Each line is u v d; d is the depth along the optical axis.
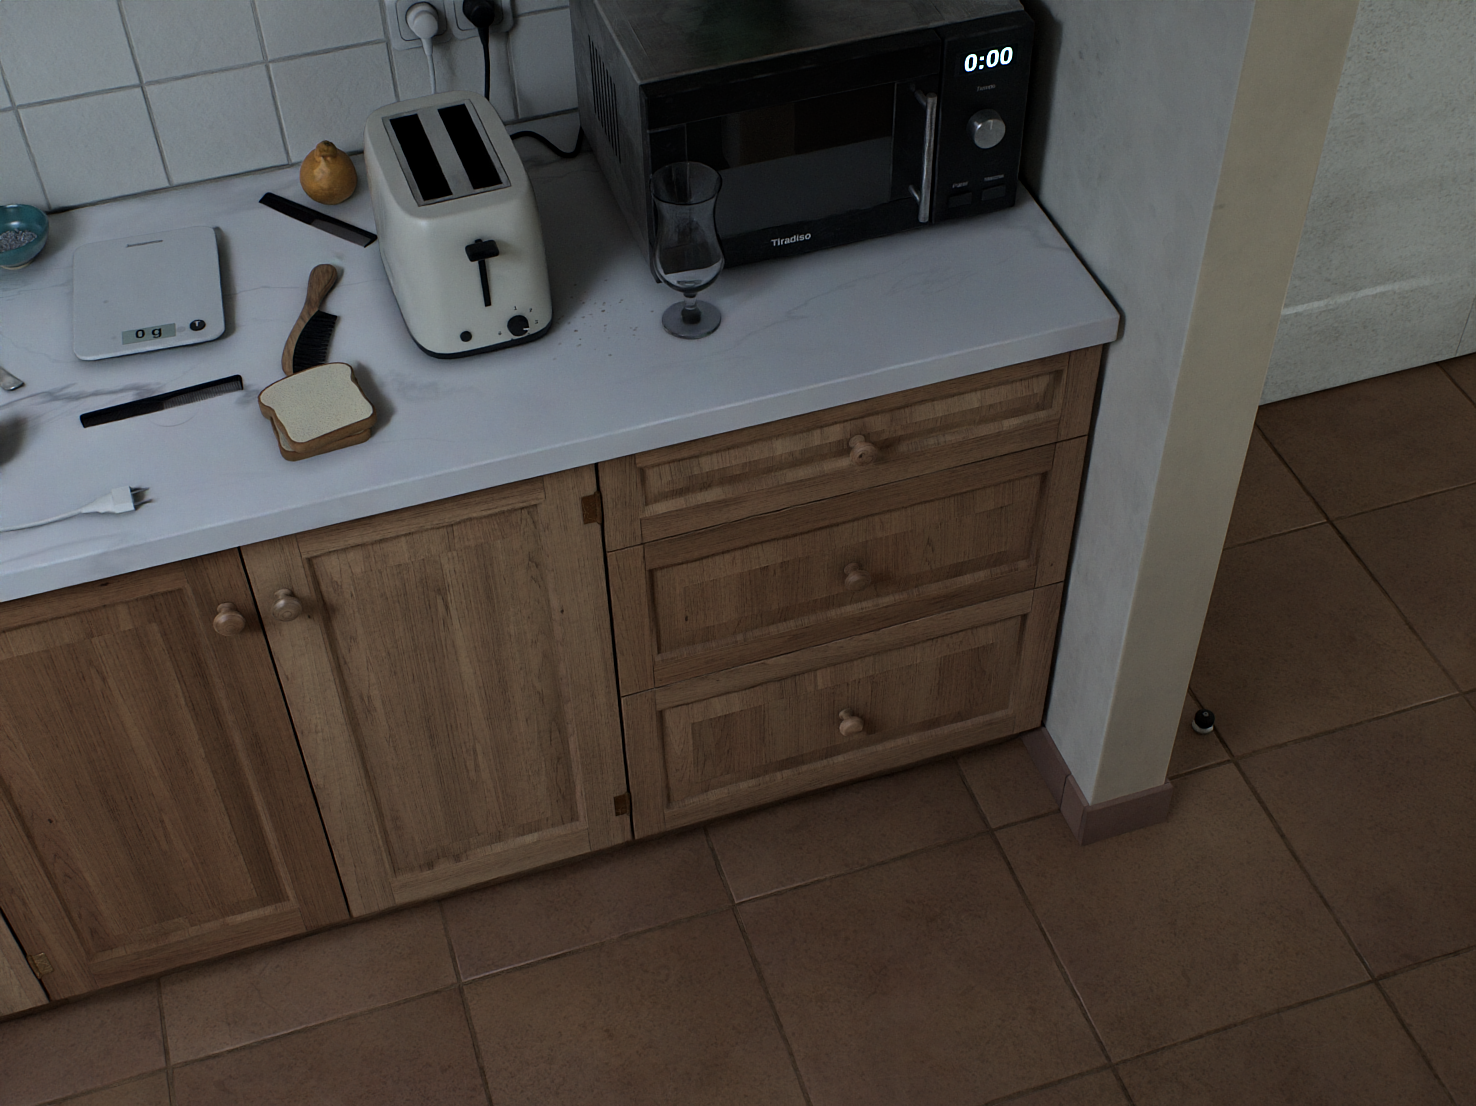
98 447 2.023
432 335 2.082
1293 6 1.759
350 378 2.056
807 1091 2.463
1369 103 2.931
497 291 2.059
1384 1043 2.495
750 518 2.231
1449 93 2.971
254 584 2.049
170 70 2.244
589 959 2.603
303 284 2.215
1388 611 3.027
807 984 2.571
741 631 2.385
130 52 2.212
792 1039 2.513
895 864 2.704
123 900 2.357
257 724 2.207
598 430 2.029
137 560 1.939
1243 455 2.214
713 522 2.215
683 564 2.261
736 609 2.341
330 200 2.302
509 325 2.088
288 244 2.269
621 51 2.061
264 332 2.154
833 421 2.161
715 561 2.274
